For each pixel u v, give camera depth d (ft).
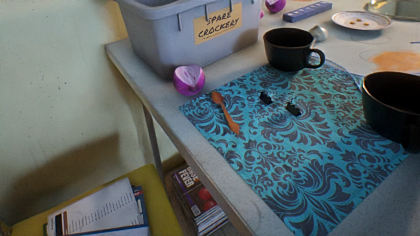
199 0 1.904
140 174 2.438
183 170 3.671
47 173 3.191
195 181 3.494
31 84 2.840
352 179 1.188
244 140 1.470
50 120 3.042
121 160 3.670
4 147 2.873
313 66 1.871
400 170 1.196
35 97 2.895
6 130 2.838
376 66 1.920
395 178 1.167
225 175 1.295
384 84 1.475
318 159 1.302
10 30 2.615
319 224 1.043
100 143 3.439
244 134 1.509
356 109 1.565
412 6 2.754
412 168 1.197
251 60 2.229
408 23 2.441
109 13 3.052
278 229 1.049
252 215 1.111
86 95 3.175
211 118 1.663
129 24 2.411
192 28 2.024
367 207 1.076
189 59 2.109
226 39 2.261
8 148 2.896
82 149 3.335
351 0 3.150
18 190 3.072
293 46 2.152
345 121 1.494
